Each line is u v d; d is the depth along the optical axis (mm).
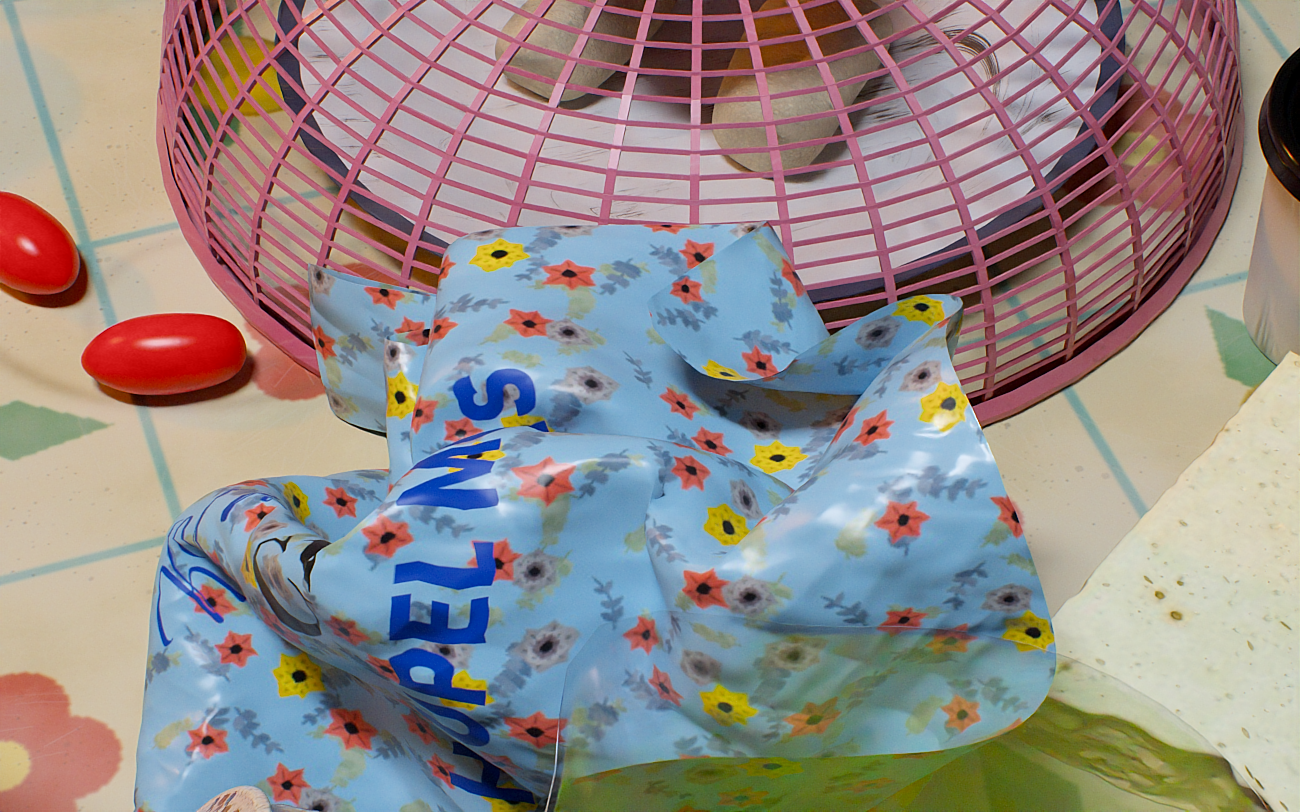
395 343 593
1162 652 588
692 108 611
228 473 666
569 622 518
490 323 572
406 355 592
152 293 705
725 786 500
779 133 694
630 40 617
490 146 617
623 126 611
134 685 627
